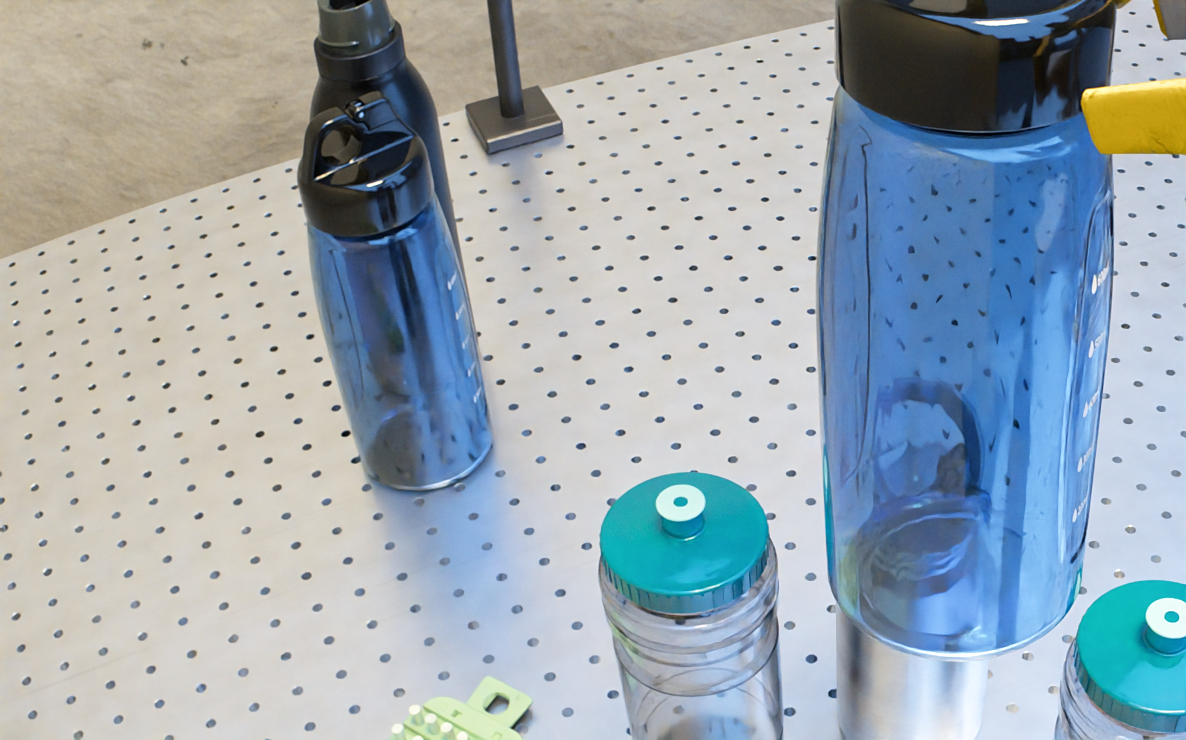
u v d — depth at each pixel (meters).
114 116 1.423
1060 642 0.818
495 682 0.746
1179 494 0.904
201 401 0.868
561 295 0.969
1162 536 0.879
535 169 1.062
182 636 0.748
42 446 0.826
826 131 1.128
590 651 0.778
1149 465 0.918
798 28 1.232
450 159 1.062
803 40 1.219
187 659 0.738
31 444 0.826
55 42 1.324
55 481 0.808
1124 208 1.098
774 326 0.969
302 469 0.840
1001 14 0.341
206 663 0.738
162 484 0.818
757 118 1.132
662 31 1.783
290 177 1.032
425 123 0.783
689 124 1.119
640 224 1.029
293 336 0.917
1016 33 0.341
